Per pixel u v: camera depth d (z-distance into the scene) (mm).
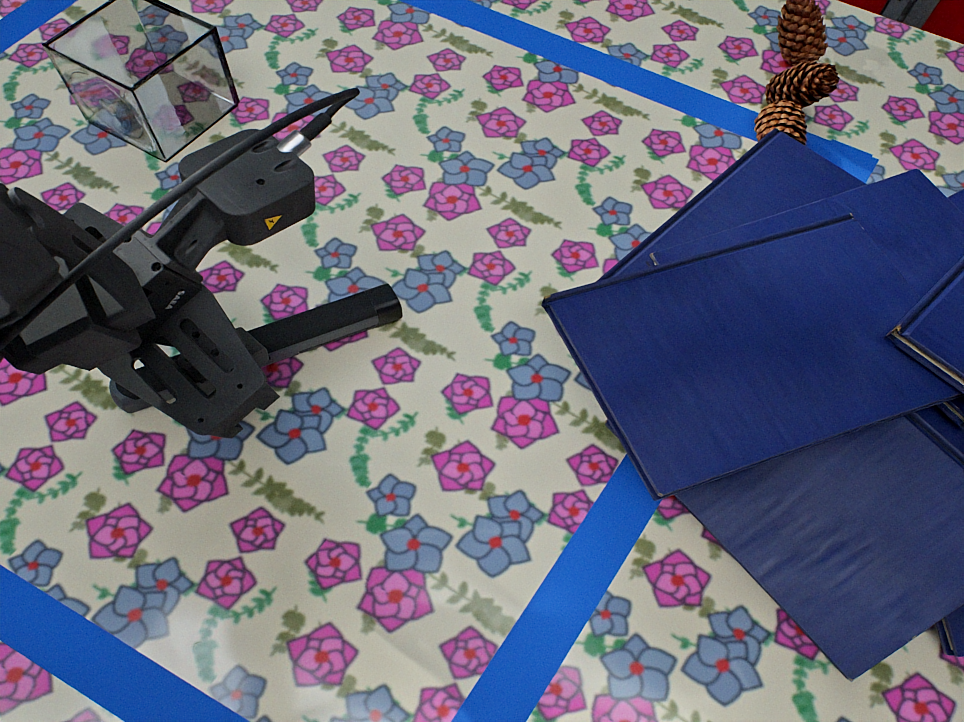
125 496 465
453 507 467
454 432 490
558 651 430
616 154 604
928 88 648
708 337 428
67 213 415
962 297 440
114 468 473
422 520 463
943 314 430
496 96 629
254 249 552
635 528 464
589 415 498
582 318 430
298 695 416
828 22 683
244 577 444
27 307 223
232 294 534
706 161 603
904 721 418
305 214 385
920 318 427
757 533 440
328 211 570
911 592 418
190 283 381
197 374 411
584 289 440
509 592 444
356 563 450
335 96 345
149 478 470
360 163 592
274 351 492
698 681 425
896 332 425
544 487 475
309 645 428
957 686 427
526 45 658
